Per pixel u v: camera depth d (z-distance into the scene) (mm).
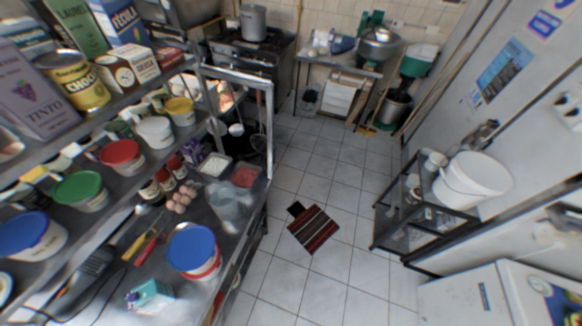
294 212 2074
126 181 720
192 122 933
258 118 3043
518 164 1062
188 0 2356
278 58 2468
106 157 675
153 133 759
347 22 2653
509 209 1031
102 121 551
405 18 2433
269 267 1752
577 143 837
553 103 928
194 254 725
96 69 563
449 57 2239
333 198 2239
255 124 1794
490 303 1052
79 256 908
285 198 2198
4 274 506
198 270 739
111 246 894
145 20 2465
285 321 1524
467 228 1240
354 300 1639
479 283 1146
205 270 787
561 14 1079
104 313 792
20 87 404
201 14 2599
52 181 686
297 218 2039
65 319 773
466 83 1753
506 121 1218
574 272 1163
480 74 1600
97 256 845
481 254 1333
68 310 790
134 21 716
